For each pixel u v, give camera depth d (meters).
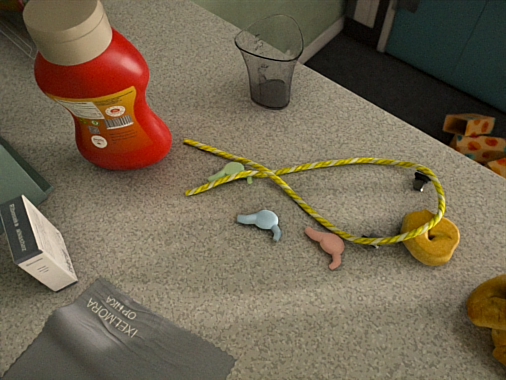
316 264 0.377
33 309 0.367
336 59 1.750
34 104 0.492
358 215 0.400
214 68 0.509
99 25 0.295
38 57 0.317
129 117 0.372
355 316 0.352
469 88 1.588
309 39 1.680
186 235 0.397
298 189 0.417
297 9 1.483
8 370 0.342
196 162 0.440
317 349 0.340
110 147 0.393
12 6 0.530
